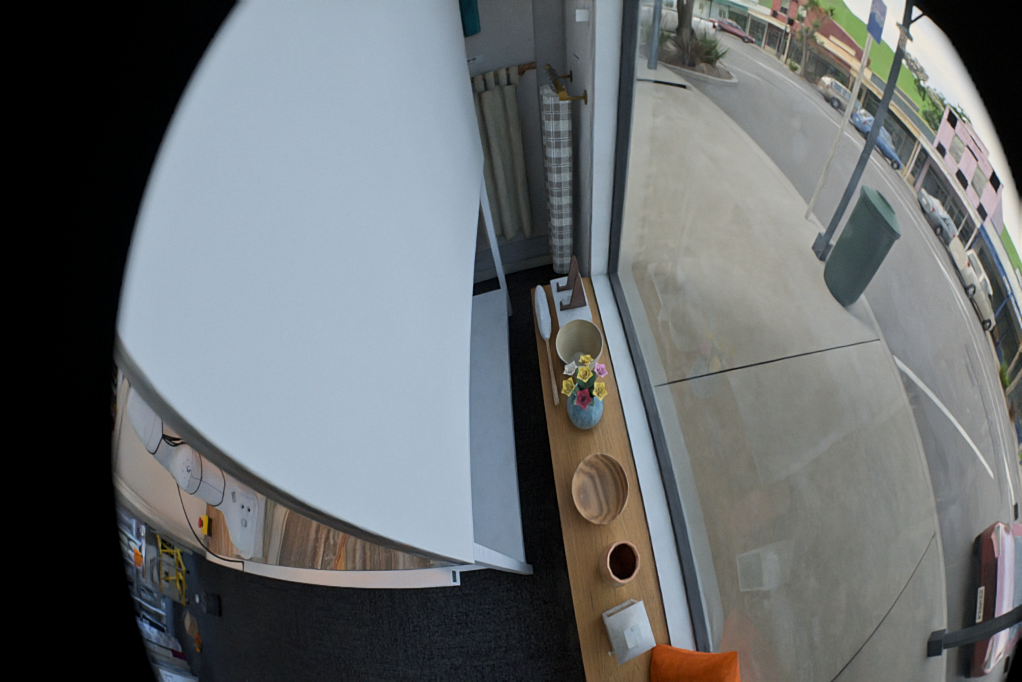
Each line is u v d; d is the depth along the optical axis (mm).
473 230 844
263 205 98
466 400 649
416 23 291
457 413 577
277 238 122
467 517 550
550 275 1992
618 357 1201
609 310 1287
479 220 1621
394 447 316
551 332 1261
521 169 1319
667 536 959
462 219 715
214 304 66
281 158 105
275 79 61
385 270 314
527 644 1226
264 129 73
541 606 1291
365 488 245
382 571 525
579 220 1364
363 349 264
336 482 200
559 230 1326
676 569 919
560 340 1145
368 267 272
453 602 1282
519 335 1813
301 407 162
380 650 1154
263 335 118
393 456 311
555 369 1197
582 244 1396
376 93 231
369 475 255
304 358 168
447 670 1158
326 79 128
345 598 1231
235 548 468
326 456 190
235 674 748
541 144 1352
